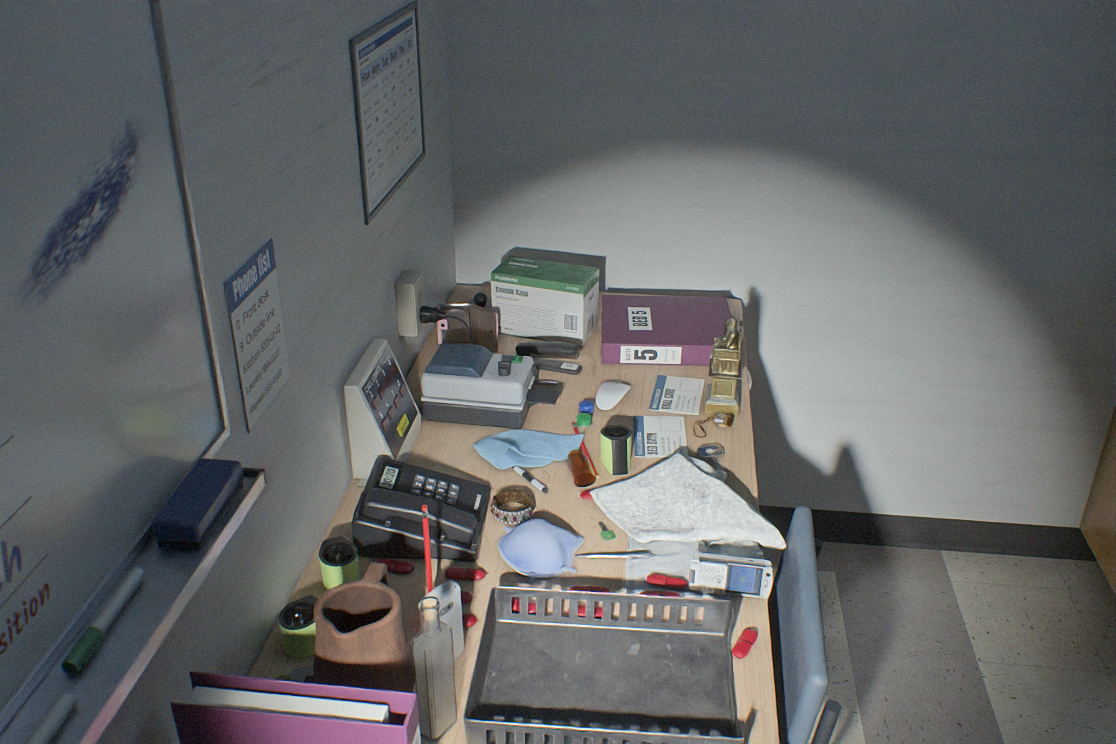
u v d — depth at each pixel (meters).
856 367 2.637
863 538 2.873
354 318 1.819
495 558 1.637
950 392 2.638
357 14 1.729
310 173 1.556
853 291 2.543
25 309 0.862
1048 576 2.751
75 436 0.948
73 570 0.957
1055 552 2.819
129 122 1.007
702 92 2.362
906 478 2.772
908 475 2.767
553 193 2.519
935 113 2.321
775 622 1.642
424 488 1.719
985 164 2.360
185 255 1.142
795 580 1.541
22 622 0.883
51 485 0.914
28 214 0.858
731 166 2.434
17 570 0.872
